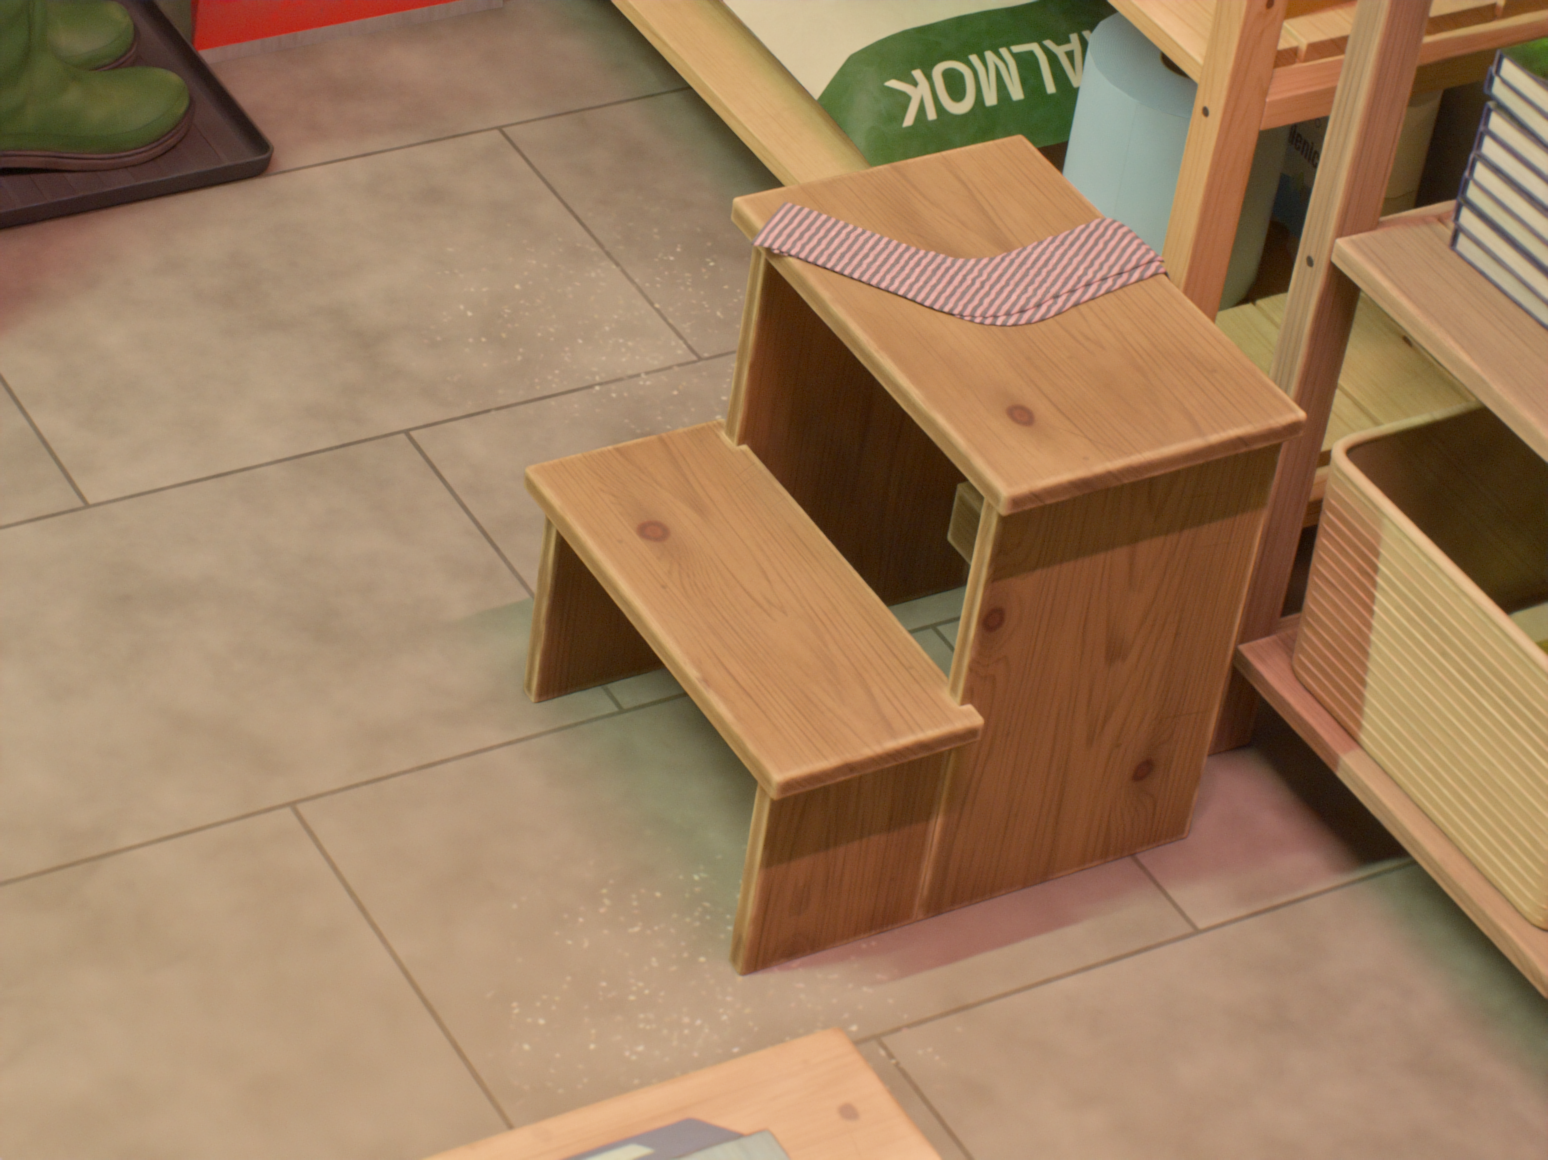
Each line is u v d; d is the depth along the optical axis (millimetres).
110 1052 3331
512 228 4252
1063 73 4203
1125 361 3423
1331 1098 3437
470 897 3509
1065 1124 3383
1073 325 3454
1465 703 3446
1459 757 3469
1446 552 3683
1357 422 3947
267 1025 3372
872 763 3370
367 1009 3397
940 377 3380
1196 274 3636
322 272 4160
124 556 3796
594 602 3669
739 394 3624
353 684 3697
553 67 4488
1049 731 3489
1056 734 3496
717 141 4413
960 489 3807
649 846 3579
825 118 4245
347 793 3589
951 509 3826
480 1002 3417
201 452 3923
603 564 3509
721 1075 2187
